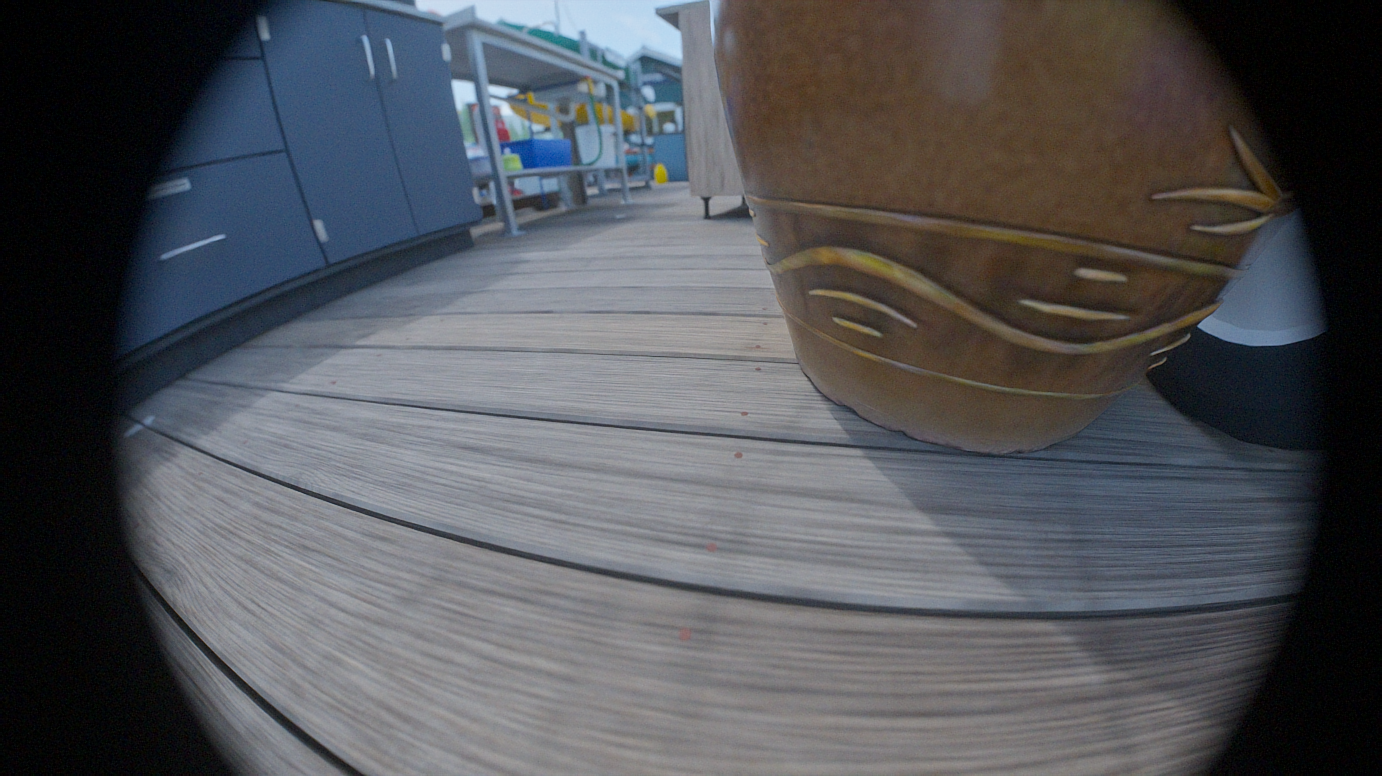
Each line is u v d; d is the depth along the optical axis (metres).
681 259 0.927
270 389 0.462
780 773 0.134
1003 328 0.200
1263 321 0.224
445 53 1.029
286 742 0.121
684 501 0.269
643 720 0.153
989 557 0.215
